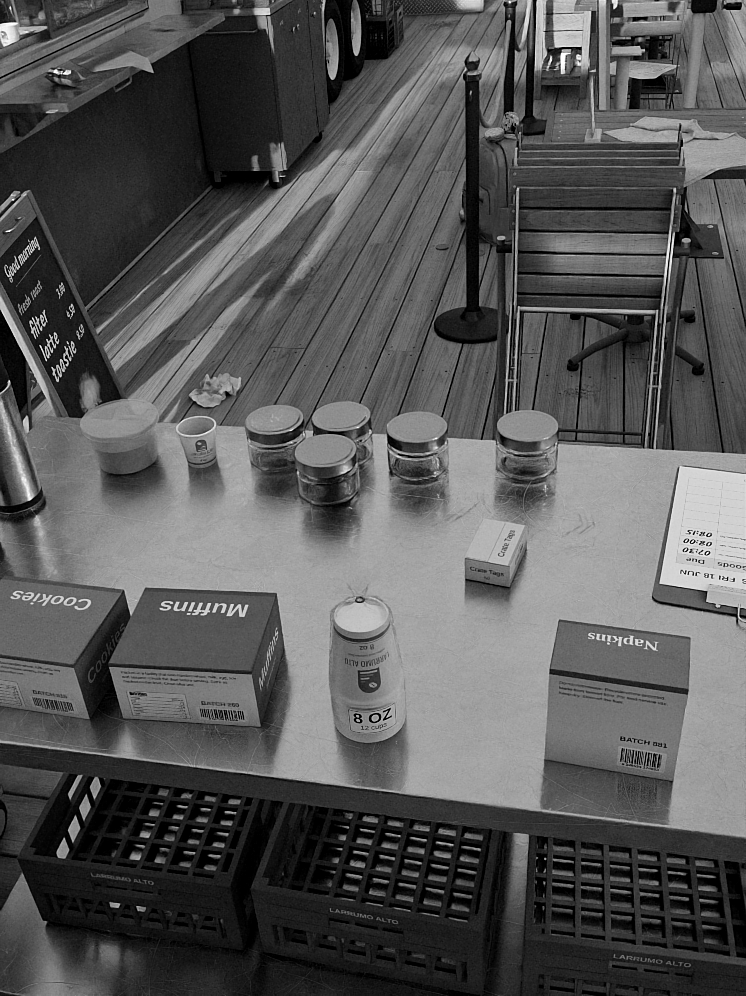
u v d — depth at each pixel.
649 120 3.440
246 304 4.230
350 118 6.618
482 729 1.095
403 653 1.200
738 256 4.318
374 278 4.373
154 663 1.088
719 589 1.237
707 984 1.363
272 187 5.484
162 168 4.923
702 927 1.555
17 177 3.701
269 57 5.059
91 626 1.145
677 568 1.290
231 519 1.450
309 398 3.524
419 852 1.698
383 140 6.140
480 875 1.631
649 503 1.417
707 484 1.438
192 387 3.647
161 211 4.946
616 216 2.534
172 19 4.479
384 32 7.937
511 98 4.716
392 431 1.486
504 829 1.028
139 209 4.706
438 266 4.439
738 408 3.285
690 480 1.449
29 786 2.177
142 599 1.179
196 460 1.559
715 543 1.327
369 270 4.451
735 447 3.096
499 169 4.391
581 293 2.673
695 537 1.340
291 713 1.132
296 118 5.482
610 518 1.394
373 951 1.535
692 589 1.257
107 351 3.941
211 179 5.529
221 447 1.616
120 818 1.778
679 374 3.497
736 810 0.988
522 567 1.318
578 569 1.308
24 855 1.539
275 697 1.154
